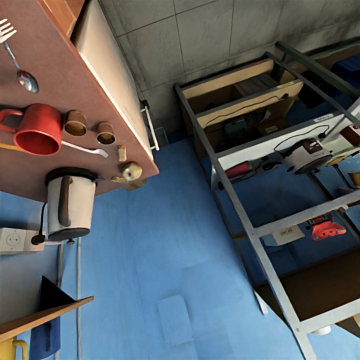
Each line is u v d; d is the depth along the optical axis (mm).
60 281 570
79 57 269
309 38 1220
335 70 1331
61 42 235
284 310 510
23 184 503
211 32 1008
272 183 1301
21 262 483
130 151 525
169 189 1472
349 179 1183
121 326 810
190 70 1203
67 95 309
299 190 1229
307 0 966
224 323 944
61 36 229
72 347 526
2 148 363
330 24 1151
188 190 1428
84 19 428
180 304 1039
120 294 909
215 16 933
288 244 1075
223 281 1053
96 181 552
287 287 829
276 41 1176
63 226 412
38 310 474
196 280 1089
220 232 1207
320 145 892
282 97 1065
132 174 543
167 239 1263
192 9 872
